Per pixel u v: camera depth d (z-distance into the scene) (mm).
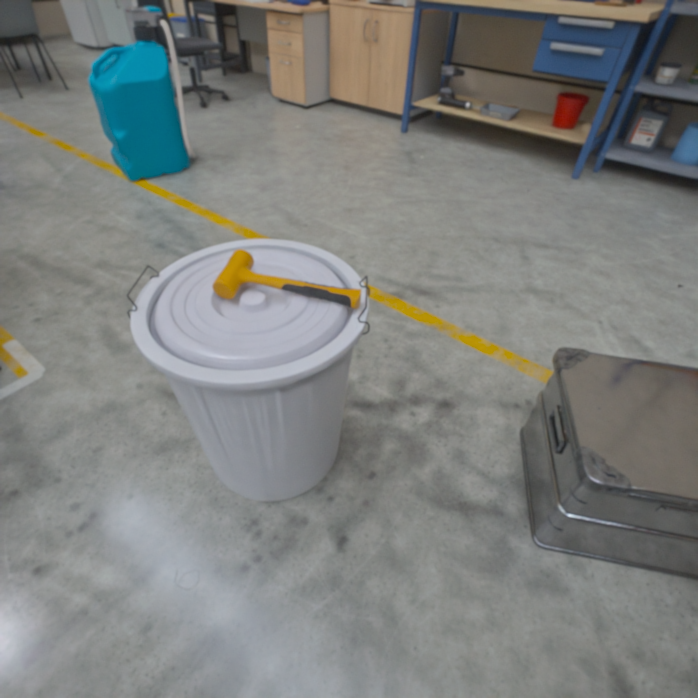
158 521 1110
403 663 904
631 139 2926
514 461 1275
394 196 2600
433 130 3582
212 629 939
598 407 984
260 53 4785
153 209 2387
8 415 1339
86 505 1135
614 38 2400
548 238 2281
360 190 2649
